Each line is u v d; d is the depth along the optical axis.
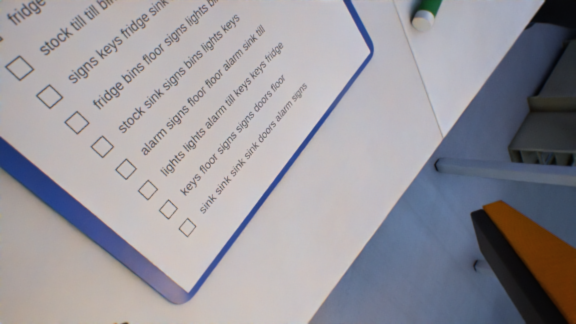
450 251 2.015
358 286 1.590
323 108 0.299
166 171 0.226
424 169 1.840
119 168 0.210
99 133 0.203
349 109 0.323
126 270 0.219
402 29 0.361
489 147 2.225
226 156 0.249
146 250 0.221
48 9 0.187
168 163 0.226
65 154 0.194
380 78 0.345
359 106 0.330
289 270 0.291
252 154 0.261
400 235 1.748
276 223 0.282
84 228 0.202
